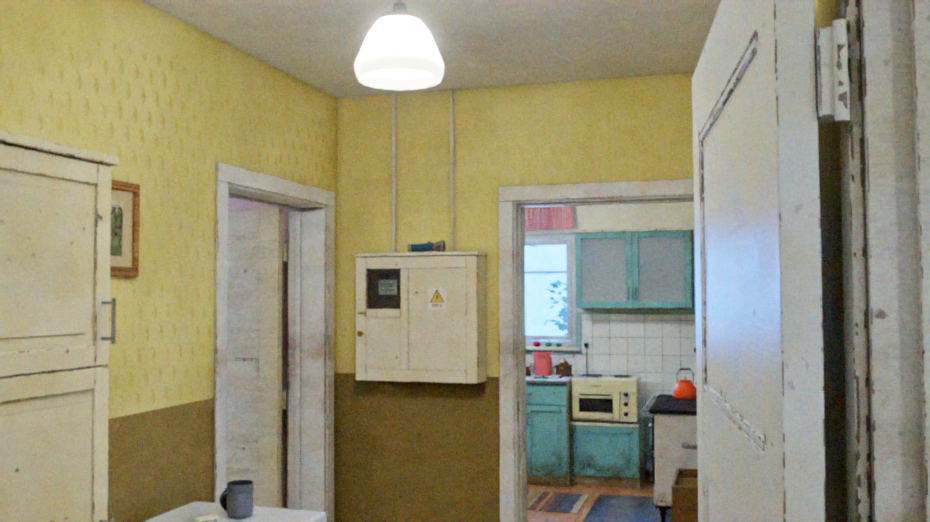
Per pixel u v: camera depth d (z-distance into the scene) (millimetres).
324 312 4342
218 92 3452
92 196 2054
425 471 4300
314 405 4336
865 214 855
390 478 4352
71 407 1970
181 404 3183
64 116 2634
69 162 1973
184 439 3196
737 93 1184
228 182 3491
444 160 4340
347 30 3352
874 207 838
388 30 2153
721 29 1290
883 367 830
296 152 4081
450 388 4281
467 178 4301
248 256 4423
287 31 3360
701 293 1635
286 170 3985
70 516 1959
